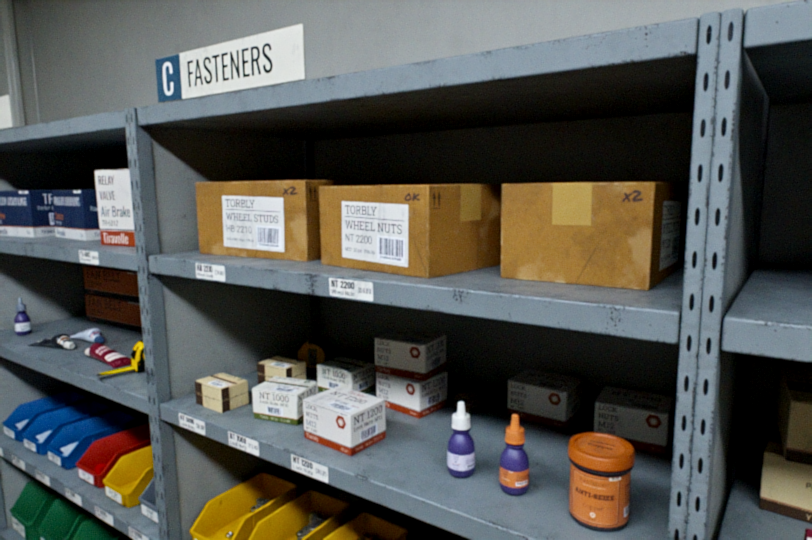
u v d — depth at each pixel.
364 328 1.335
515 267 0.719
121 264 1.085
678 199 0.749
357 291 0.750
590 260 0.665
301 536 1.138
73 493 1.339
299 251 0.923
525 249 0.709
